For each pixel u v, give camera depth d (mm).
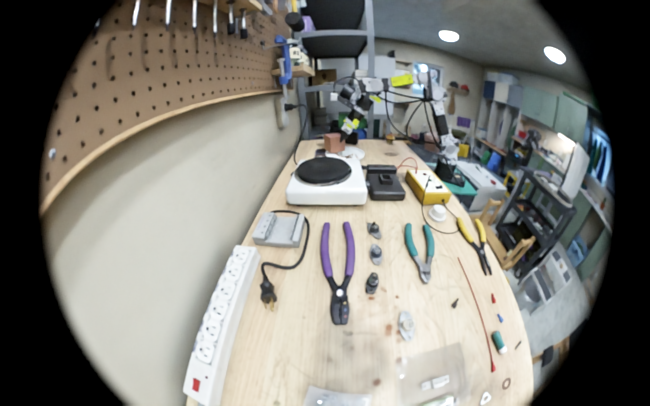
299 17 349
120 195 95
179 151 190
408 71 2995
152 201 146
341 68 1634
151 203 144
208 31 150
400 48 2697
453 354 138
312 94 1387
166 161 167
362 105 600
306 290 266
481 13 438
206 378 102
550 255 510
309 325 215
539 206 1329
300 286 272
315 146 858
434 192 410
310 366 162
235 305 210
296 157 747
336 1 582
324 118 1357
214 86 215
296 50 411
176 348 121
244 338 189
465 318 180
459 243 312
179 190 196
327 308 238
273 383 136
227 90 258
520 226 973
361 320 218
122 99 65
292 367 159
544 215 768
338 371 155
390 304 234
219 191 299
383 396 115
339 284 273
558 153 953
